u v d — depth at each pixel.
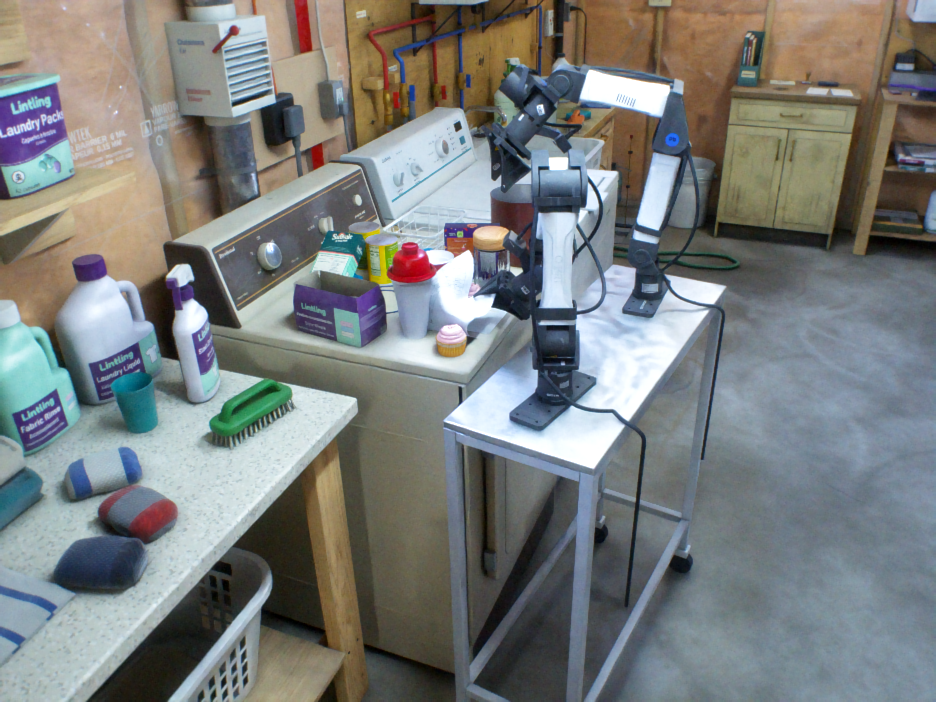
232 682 1.700
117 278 1.714
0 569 1.127
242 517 1.252
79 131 1.573
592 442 1.313
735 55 4.495
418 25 2.816
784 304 3.818
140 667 1.613
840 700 1.883
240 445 1.421
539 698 1.917
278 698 1.667
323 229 1.967
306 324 1.651
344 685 1.836
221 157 1.861
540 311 1.348
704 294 1.813
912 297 3.857
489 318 1.703
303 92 2.221
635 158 4.988
